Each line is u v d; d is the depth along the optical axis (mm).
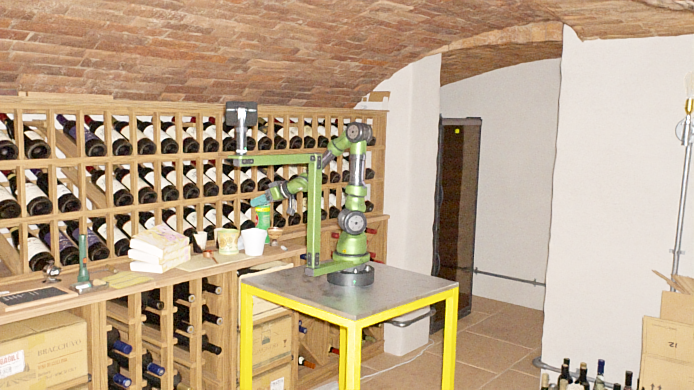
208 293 2449
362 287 2124
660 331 2132
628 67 2806
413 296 2036
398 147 3628
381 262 3659
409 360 3699
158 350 2475
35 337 1875
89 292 1992
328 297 1999
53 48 2151
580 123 2962
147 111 2413
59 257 2229
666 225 2765
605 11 2553
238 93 3033
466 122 4174
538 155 4645
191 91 2816
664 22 2578
